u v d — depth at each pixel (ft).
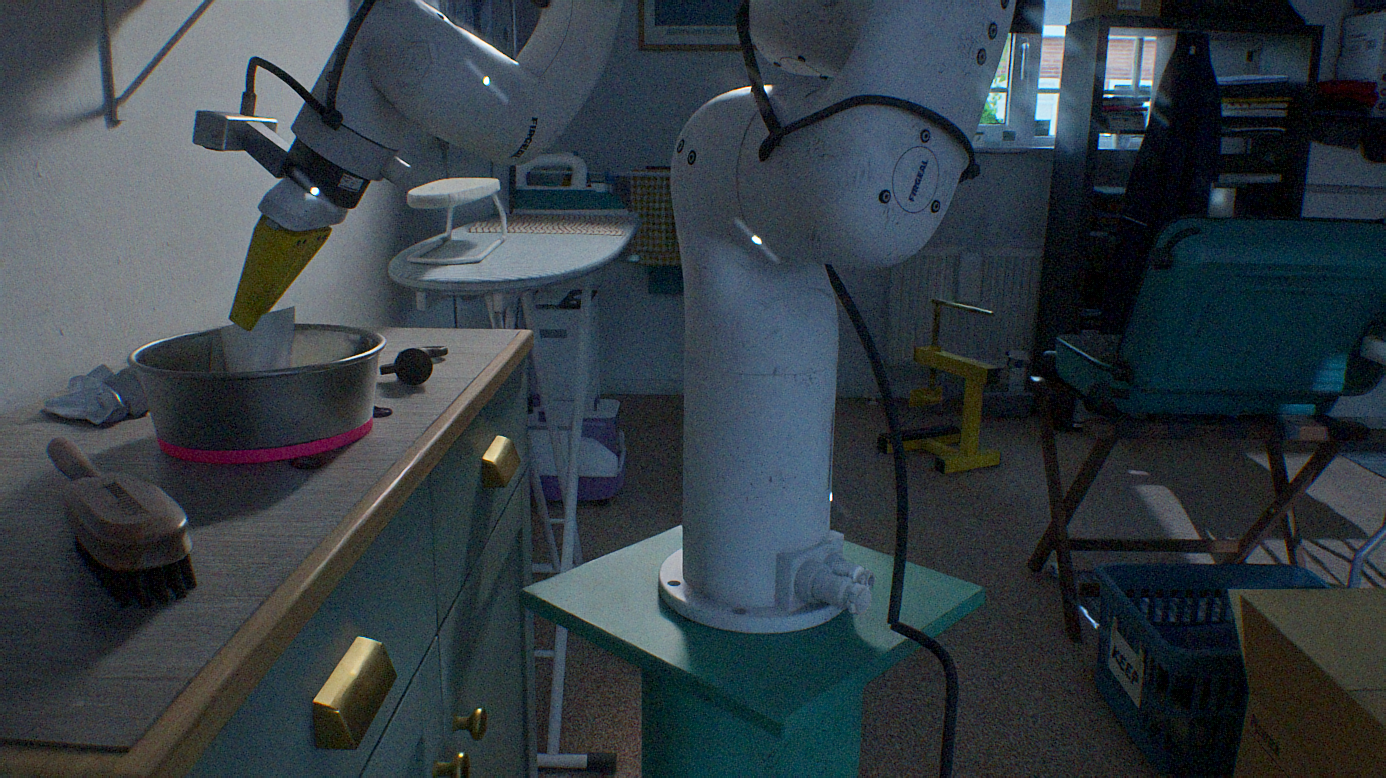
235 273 4.603
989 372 10.423
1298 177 11.520
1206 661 5.478
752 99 1.818
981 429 12.407
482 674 3.683
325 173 2.466
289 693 1.893
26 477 2.403
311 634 2.001
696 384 1.969
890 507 9.785
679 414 12.902
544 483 9.560
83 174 3.417
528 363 9.756
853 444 11.745
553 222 7.116
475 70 2.238
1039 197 13.147
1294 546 7.496
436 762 2.938
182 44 4.065
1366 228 5.931
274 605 1.805
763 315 1.879
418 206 4.480
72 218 3.362
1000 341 13.291
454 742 3.183
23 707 1.441
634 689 6.553
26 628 1.674
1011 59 13.062
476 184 5.337
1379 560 8.606
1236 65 12.690
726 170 1.797
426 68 2.207
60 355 3.313
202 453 2.519
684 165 1.903
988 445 11.774
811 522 2.007
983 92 1.714
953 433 11.740
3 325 3.016
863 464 11.041
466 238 6.025
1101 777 5.695
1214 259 5.834
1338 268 5.841
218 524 2.147
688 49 12.712
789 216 1.696
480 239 5.984
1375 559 8.628
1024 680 6.724
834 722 2.039
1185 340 6.209
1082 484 7.319
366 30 2.364
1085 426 6.909
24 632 1.660
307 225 2.477
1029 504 9.918
